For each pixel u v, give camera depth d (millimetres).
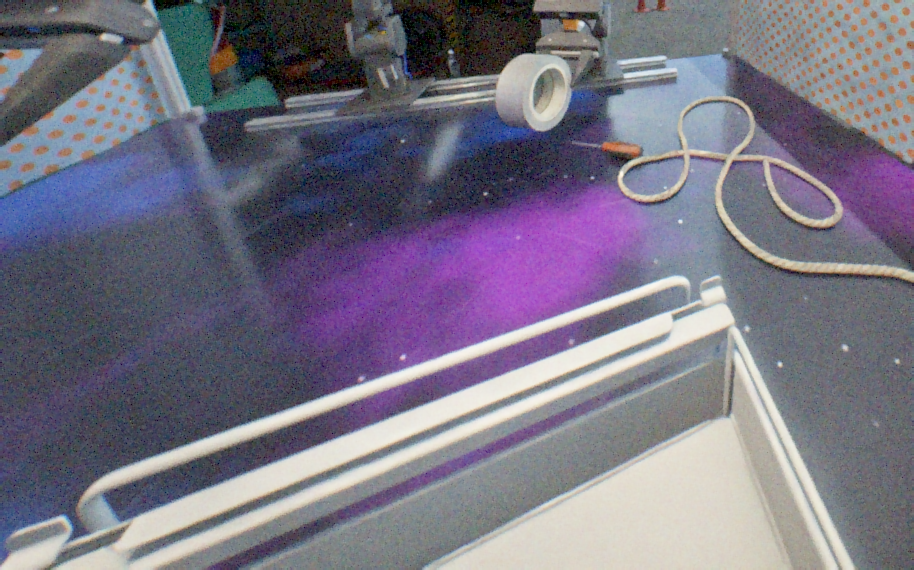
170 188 485
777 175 505
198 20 1262
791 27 791
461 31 3701
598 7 571
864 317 315
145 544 134
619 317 316
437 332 305
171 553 132
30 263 372
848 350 290
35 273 361
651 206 448
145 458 231
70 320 316
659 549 178
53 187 488
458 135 614
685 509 191
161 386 269
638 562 175
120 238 403
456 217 432
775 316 316
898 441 237
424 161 542
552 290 341
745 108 697
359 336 302
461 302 330
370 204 454
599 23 803
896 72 543
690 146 577
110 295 338
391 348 293
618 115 681
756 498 194
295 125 643
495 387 175
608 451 200
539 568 173
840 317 315
